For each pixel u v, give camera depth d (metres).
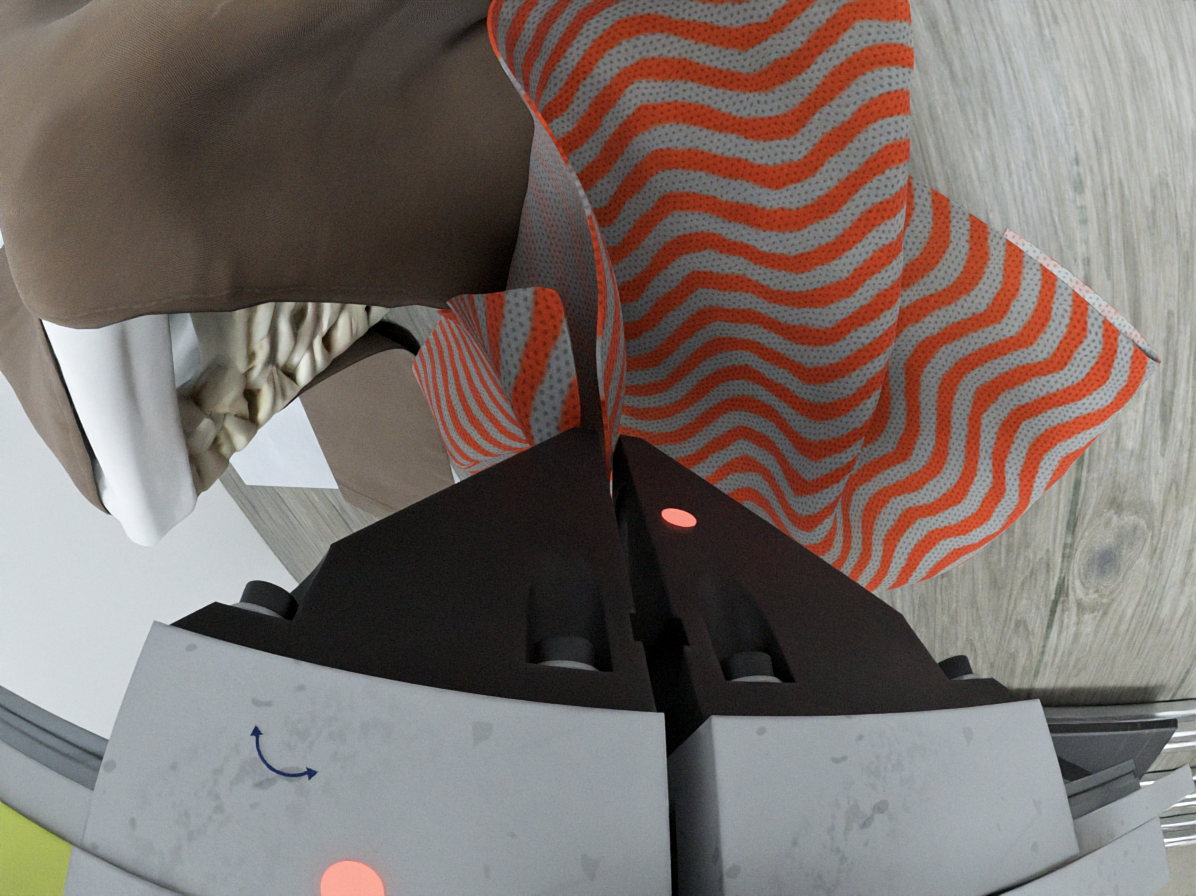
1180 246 0.093
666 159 0.138
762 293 0.155
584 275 0.140
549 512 0.074
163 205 0.077
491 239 0.162
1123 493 0.141
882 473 0.182
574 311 0.153
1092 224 0.107
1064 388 0.131
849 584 0.072
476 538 0.065
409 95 0.125
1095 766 0.180
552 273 0.151
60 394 0.113
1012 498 0.157
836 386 0.159
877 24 0.100
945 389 0.156
